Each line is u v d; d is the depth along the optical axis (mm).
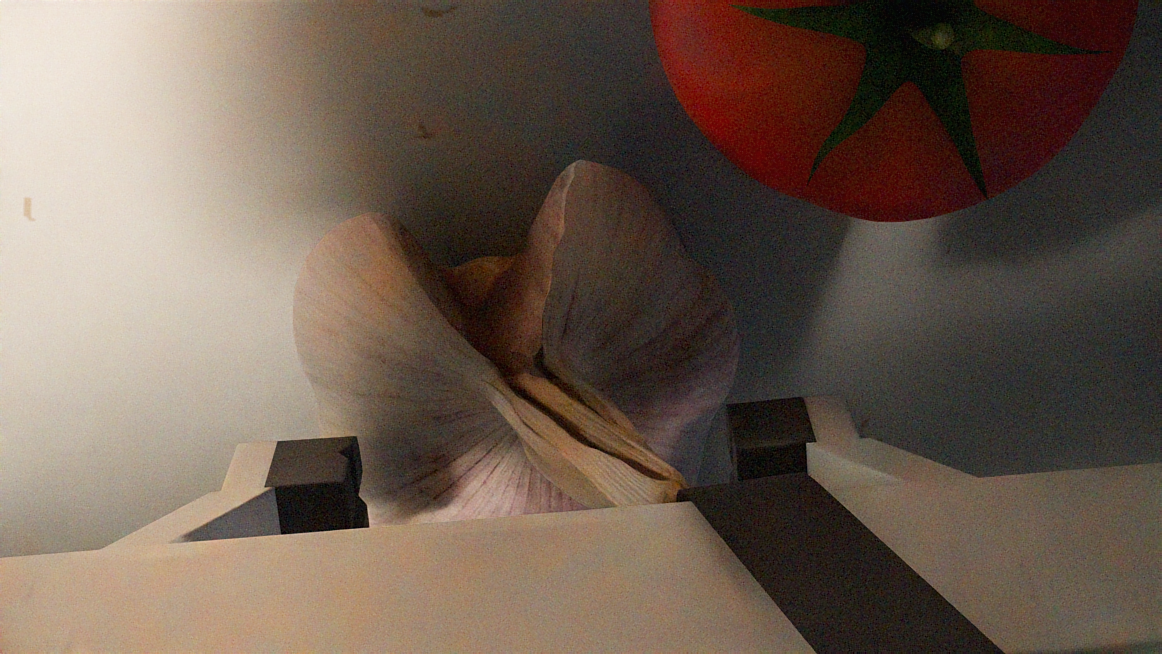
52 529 304
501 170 290
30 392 296
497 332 272
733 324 276
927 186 250
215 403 299
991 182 253
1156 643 179
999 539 198
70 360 295
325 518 248
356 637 190
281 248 291
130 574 206
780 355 303
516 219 292
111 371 296
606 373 263
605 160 290
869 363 304
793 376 304
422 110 286
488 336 274
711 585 194
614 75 286
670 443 270
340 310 260
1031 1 239
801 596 177
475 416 260
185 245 290
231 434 301
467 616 192
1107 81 252
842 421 250
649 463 244
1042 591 188
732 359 275
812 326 301
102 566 208
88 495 303
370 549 207
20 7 277
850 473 239
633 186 270
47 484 302
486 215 292
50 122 283
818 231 296
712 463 308
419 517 269
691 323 268
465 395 258
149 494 304
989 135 247
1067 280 302
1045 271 301
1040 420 309
